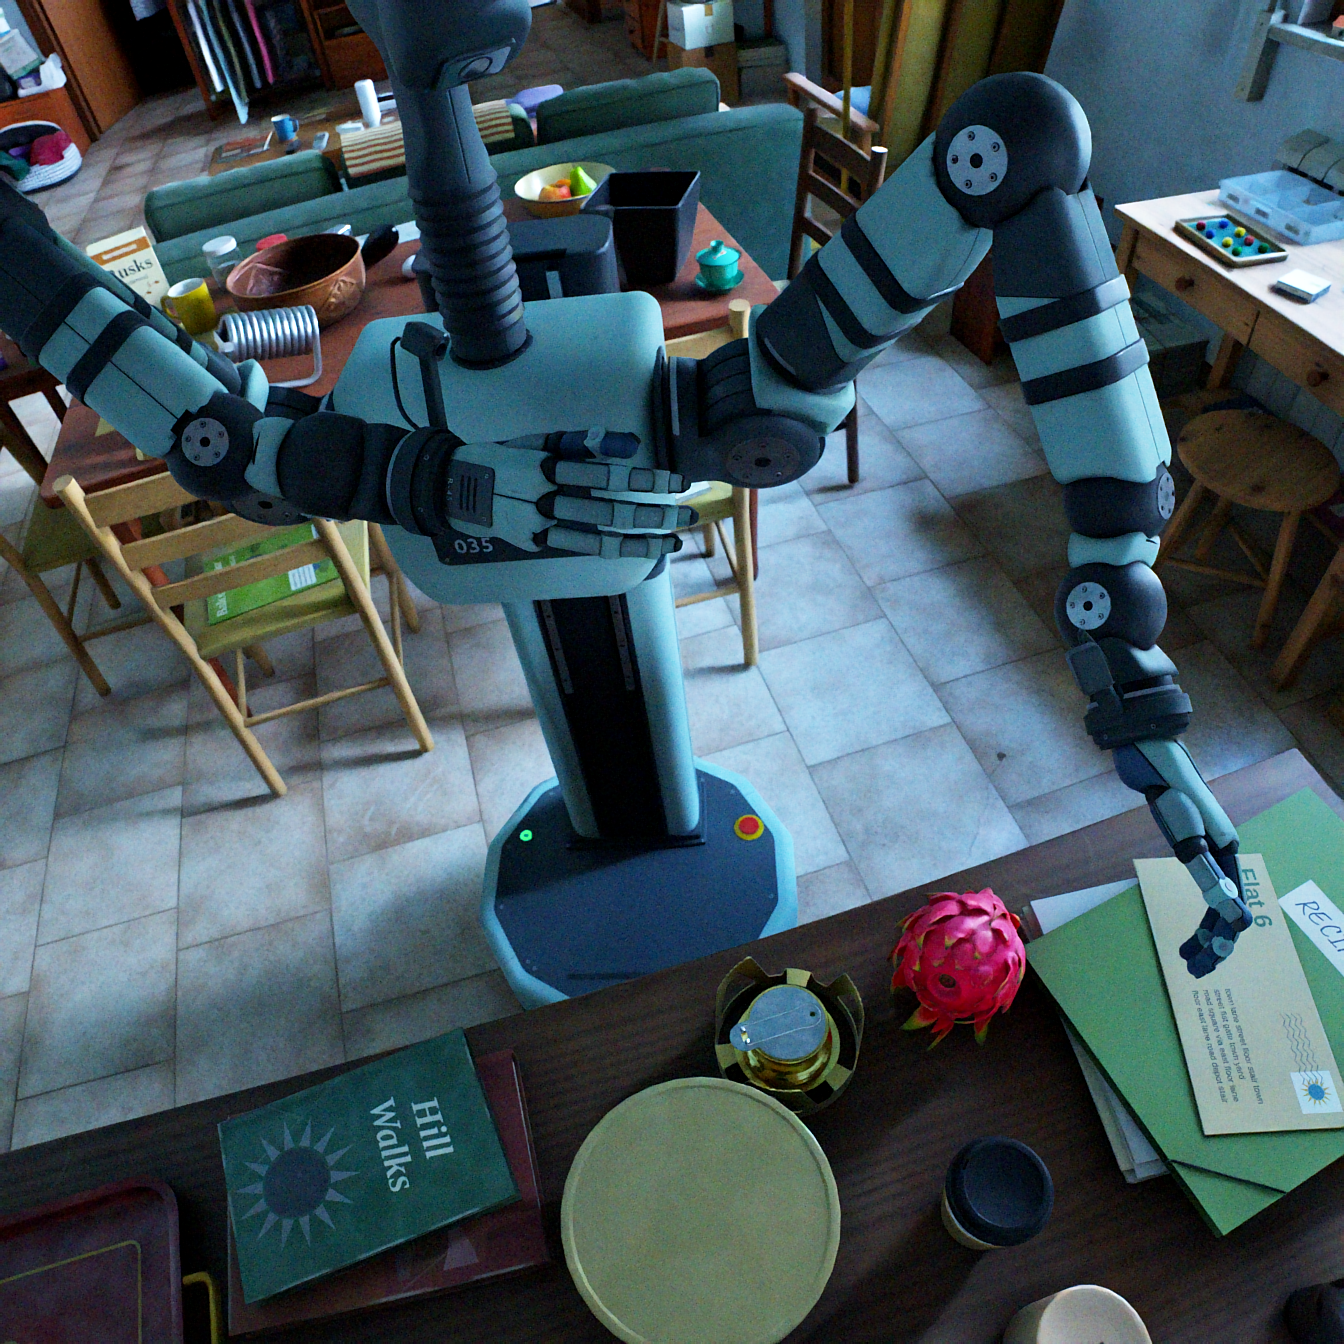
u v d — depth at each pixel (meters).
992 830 1.768
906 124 2.797
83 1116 1.542
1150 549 0.568
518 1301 0.601
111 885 1.864
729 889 1.473
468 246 0.646
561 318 0.760
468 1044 0.697
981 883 0.777
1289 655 1.845
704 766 1.633
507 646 2.207
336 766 2.020
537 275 0.811
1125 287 0.529
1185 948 0.552
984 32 2.567
